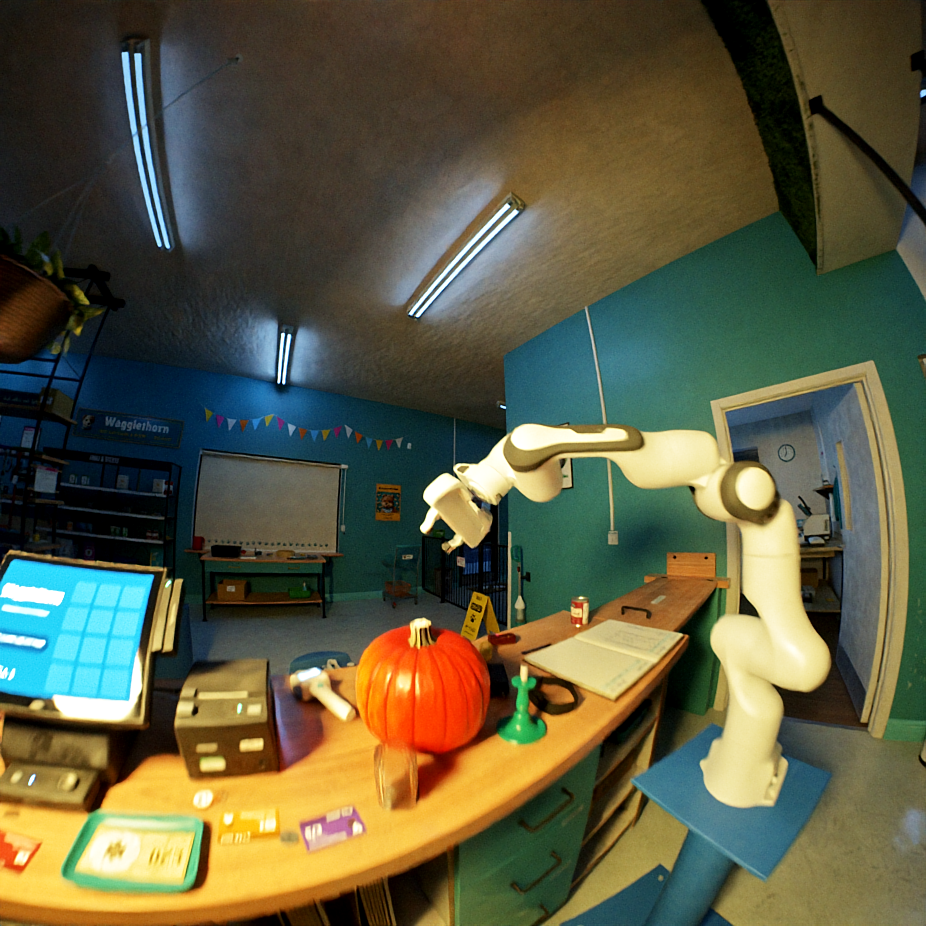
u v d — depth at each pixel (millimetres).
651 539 1912
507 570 3370
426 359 3681
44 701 125
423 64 716
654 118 841
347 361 3648
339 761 358
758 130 655
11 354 231
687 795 318
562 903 385
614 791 634
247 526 3651
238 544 3533
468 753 408
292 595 3322
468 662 464
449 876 263
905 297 544
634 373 2142
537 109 930
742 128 703
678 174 1121
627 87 724
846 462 1205
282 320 2668
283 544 3909
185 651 1361
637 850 528
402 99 885
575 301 2502
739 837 183
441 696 394
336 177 1297
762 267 1259
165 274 1681
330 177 1289
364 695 414
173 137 726
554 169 1276
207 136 810
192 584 3020
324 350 3340
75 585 259
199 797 196
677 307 1823
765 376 1325
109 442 2559
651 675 607
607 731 458
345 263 2038
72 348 2121
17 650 133
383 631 3122
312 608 3676
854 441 1044
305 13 395
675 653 705
